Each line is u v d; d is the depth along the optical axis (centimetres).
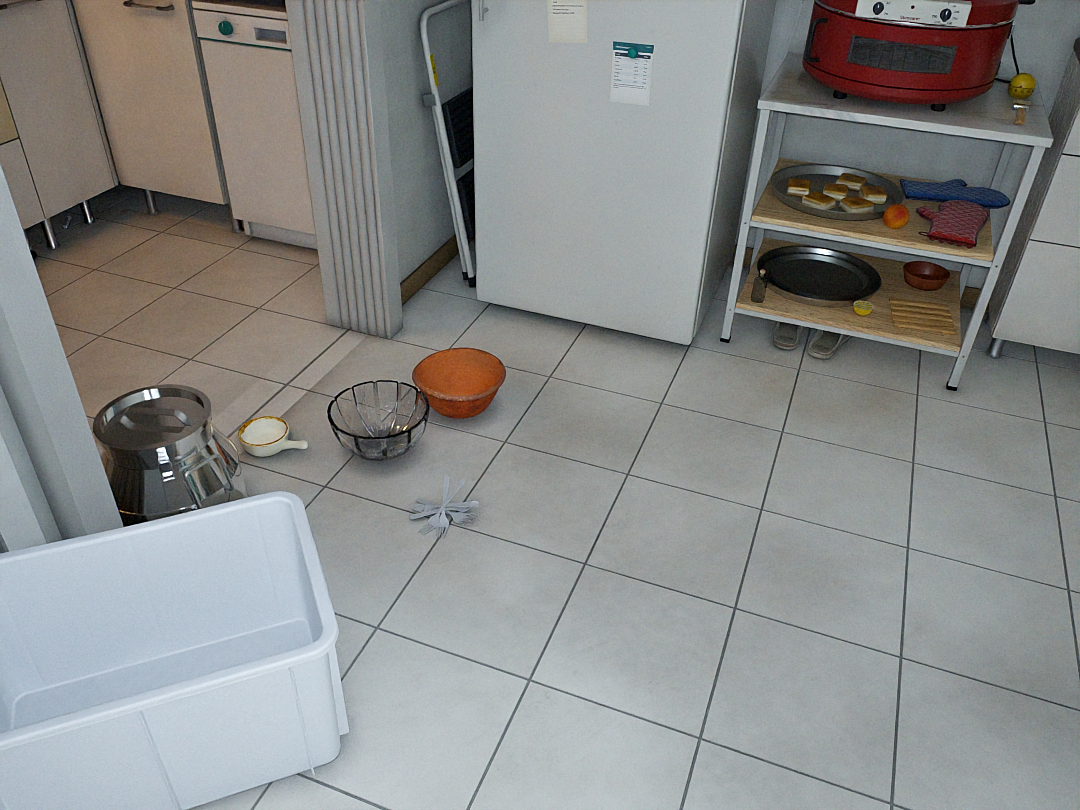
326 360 258.5
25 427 156.0
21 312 143.1
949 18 203.4
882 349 271.3
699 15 210.4
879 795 151.4
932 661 174.8
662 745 158.2
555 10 222.0
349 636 176.3
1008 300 251.1
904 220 238.5
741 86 236.0
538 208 254.2
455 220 288.8
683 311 255.0
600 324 267.9
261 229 319.5
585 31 222.1
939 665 174.1
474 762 154.6
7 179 282.9
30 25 278.0
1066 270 241.2
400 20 245.8
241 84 281.2
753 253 305.1
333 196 248.1
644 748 157.6
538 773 153.1
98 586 156.4
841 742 159.6
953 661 175.0
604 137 235.4
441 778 152.0
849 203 248.7
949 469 224.3
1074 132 222.8
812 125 281.2
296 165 290.5
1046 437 236.7
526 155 246.6
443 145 272.0
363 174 240.2
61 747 127.2
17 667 159.5
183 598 165.1
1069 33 243.4
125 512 182.3
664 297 254.8
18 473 159.4
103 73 301.0
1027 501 215.0
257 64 275.0
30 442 158.0
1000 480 221.3
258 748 144.2
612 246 252.1
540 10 223.5
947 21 205.1
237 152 296.5
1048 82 251.5
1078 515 211.3
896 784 153.1
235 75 280.2
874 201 255.2
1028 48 248.8
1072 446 233.5
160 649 169.9
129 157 317.2
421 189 281.5
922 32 208.9
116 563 155.2
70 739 126.9
